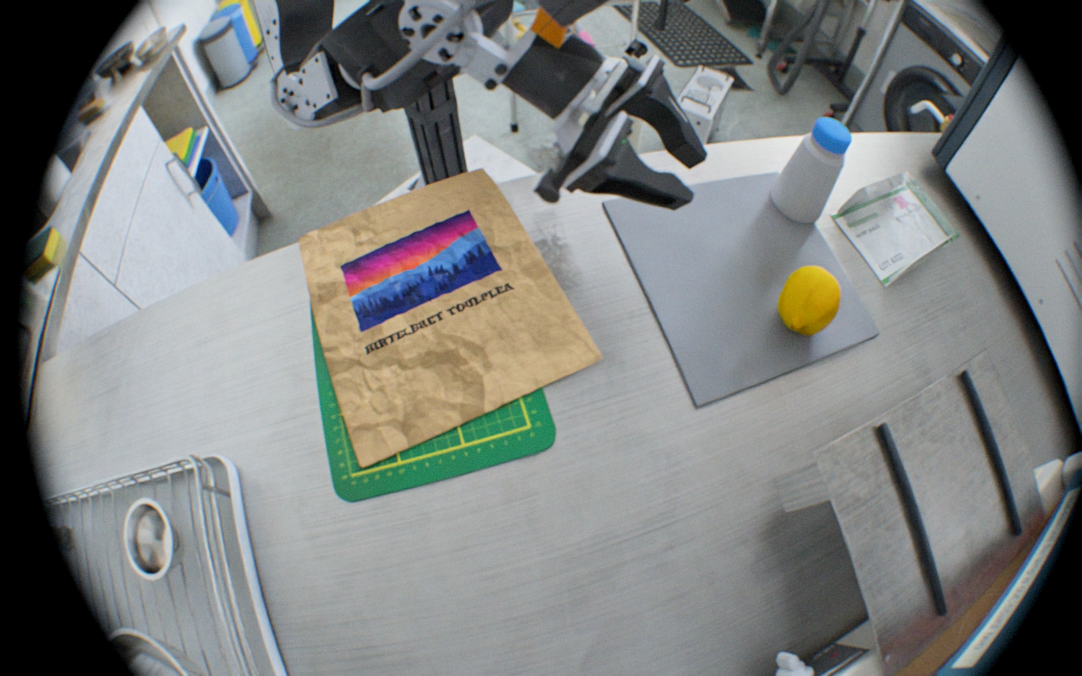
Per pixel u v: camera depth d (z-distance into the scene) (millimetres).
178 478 316
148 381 357
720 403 366
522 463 344
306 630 278
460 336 382
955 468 265
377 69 290
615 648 286
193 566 284
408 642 283
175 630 254
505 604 299
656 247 423
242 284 406
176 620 237
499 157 1056
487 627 291
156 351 372
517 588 305
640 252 420
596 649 286
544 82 259
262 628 260
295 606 286
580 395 368
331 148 1741
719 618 294
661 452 349
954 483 260
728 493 336
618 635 291
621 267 418
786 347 383
